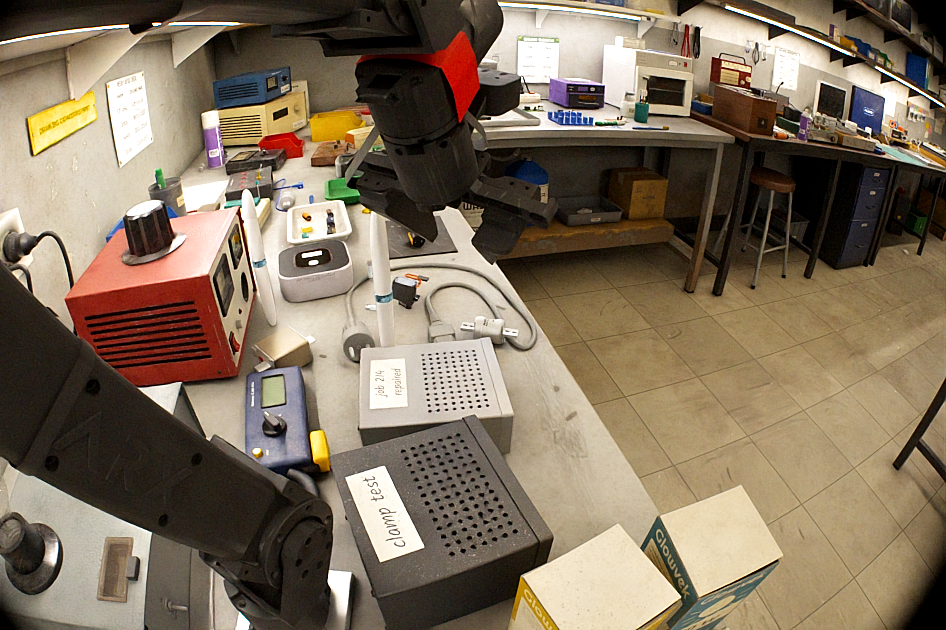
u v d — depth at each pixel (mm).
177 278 443
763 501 1190
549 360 561
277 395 470
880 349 1758
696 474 1312
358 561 348
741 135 1755
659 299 2142
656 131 1658
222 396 503
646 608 207
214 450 180
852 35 2250
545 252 2144
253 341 590
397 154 303
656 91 2144
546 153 2292
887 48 2360
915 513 987
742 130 1797
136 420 139
